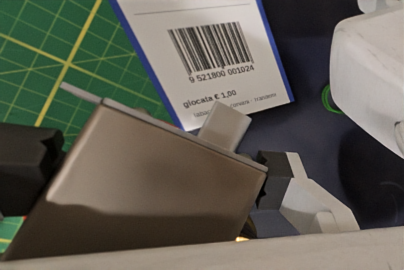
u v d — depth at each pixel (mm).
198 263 51
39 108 135
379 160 273
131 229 70
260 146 203
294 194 95
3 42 124
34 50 130
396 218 308
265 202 97
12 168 57
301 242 65
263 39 184
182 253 51
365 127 118
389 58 95
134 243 70
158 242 73
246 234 159
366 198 275
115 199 68
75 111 142
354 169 258
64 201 63
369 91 102
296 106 211
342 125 239
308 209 94
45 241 62
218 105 90
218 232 80
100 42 142
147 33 151
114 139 67
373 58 95
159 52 155
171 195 74
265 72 189
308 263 61
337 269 63
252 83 186
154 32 152
